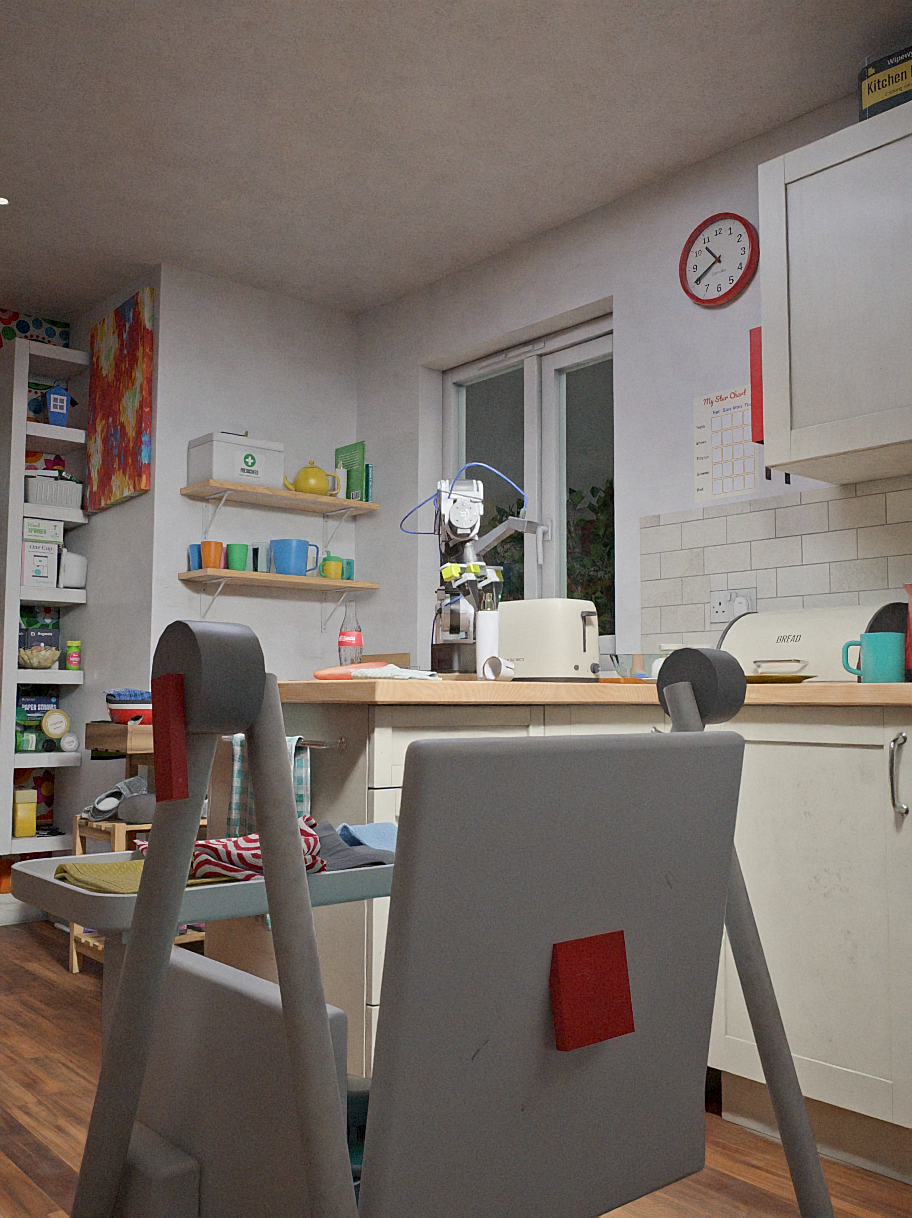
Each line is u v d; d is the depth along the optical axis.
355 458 4.151
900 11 2.423
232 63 2.638
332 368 4.294
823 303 2.420
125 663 3.885
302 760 1.944
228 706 0.673
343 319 4.343
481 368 3.959
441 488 2.136
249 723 0.693
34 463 4.362
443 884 0.686
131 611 3.871
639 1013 0.826
